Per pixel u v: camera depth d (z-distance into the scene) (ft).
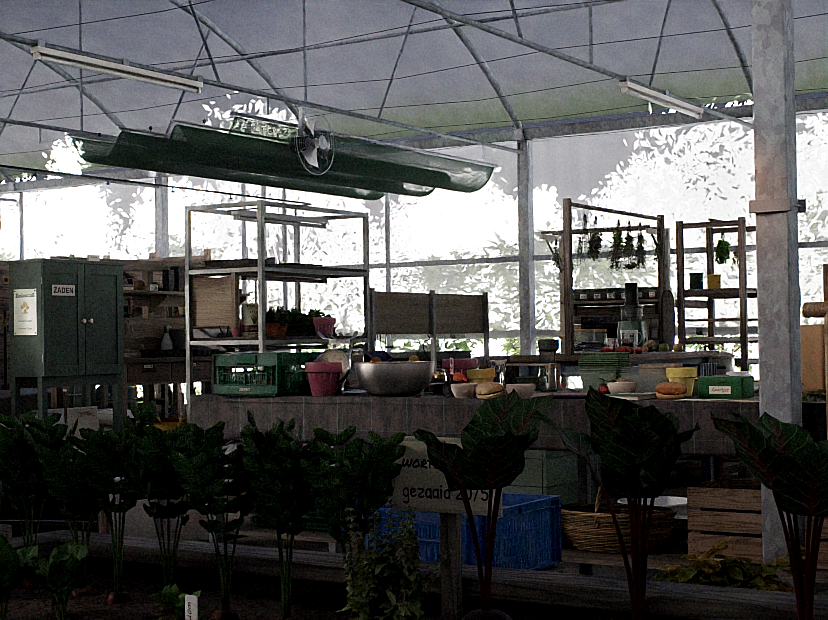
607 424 4.326
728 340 31.738
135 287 34.263
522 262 37.111
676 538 16.550
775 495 3.989
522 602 5.150
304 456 4.990
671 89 34.288
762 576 10.066
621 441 4.283
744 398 14.810
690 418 14.263
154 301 35.015
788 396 13.177
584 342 26.740
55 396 32.403
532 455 22.946
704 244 55.492
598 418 4.345
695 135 52.277
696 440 14.222
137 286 34.238
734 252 33.105
